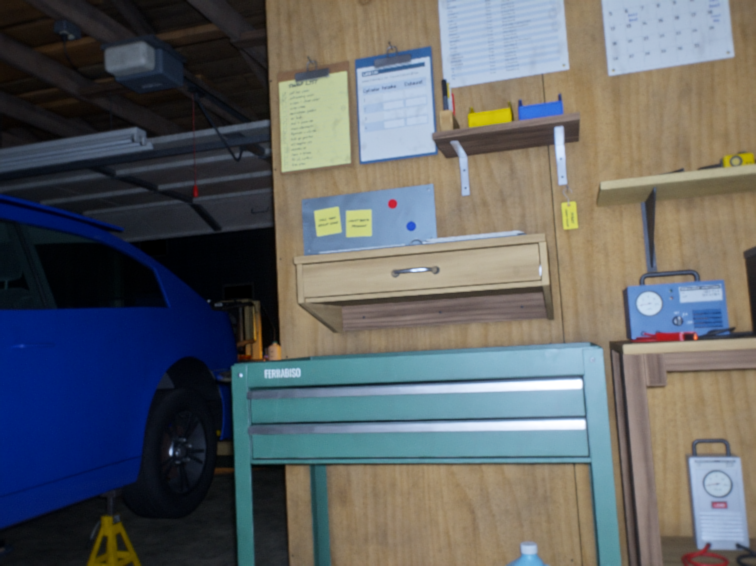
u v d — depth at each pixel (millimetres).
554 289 1759
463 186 1844
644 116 1729
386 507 1841
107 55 3234
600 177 1748
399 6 1939
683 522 1634
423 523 1810
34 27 3425
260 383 1452
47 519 3882
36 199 5685
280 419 1435
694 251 1672
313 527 1841
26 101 4388
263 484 4529
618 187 1515
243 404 1457
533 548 1584
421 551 1806
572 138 1736
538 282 1490
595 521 1670
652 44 1736
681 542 1566
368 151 1917
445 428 1312
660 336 1354
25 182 5145
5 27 4755
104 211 6223
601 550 1235
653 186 1523
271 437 1438
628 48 1752
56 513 4019
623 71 1751
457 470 1795
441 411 1340
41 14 3300
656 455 1662
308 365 1424
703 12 1707
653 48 1734
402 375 1366
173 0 4469
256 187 5695
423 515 1811
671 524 1641
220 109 4406
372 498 1854
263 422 1446
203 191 5732
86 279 6988
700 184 1530
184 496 3277
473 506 1776
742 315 1632
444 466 1805
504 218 1810
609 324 1715
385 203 1905
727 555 1462
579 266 1746
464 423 1302
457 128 1773
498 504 1759
